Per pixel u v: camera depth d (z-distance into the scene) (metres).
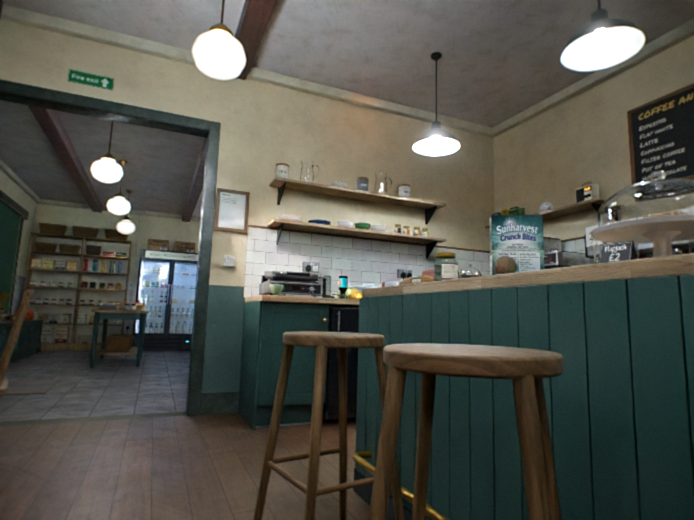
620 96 3.551
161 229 9.444
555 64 3.623
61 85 3.226
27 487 1.902
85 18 3.220
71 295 8.626
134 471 2.128
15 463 2.190
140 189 7.698
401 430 1.648
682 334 0.803
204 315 3.436
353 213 4.086
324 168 4.018
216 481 2.031
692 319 0.788
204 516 1.678
